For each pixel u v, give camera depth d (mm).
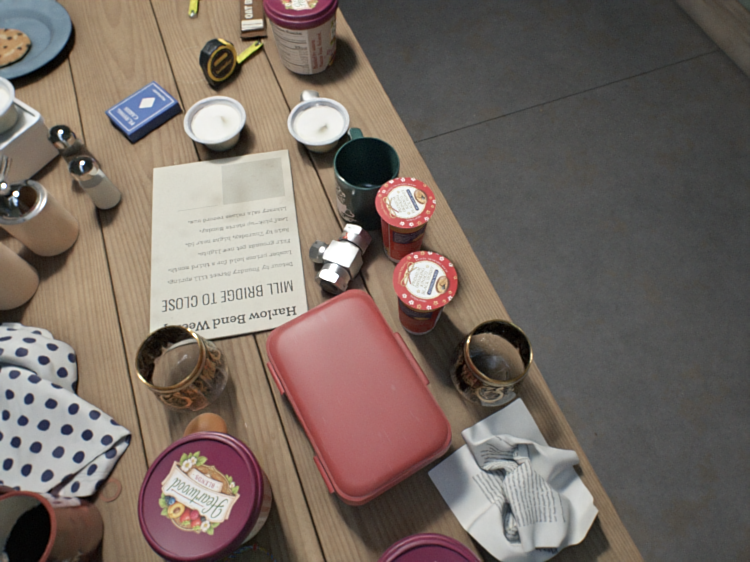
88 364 635
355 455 518
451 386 624
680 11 2031
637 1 2057
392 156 669
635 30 1983
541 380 627
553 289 1498
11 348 585
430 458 524
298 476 586
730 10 1863
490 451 576
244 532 458
